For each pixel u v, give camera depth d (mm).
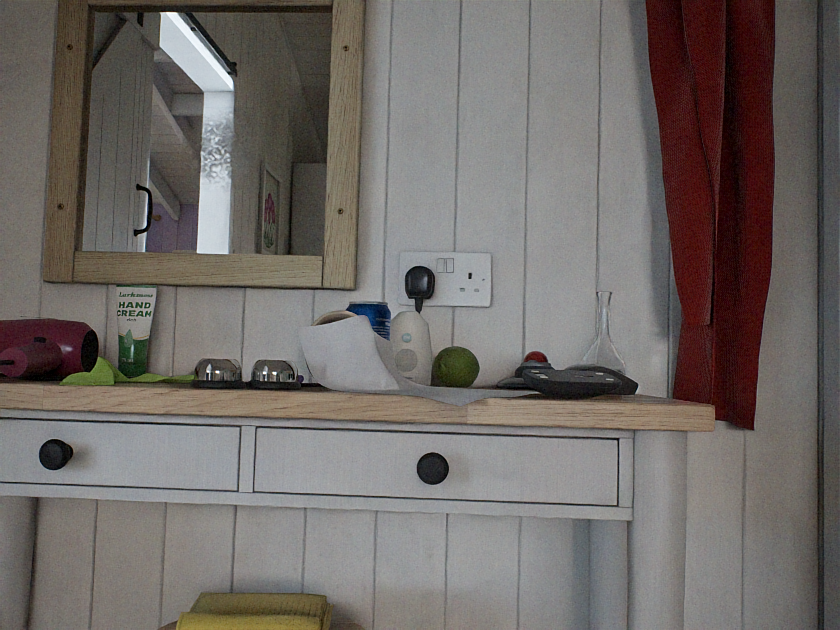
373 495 921
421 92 1347
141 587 1325
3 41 1399
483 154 1334
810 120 1304
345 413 890
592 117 1326
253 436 935
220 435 936
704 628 1267
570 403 876
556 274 1314
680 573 881
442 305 1314
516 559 1290
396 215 1337
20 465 948
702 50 1203
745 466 1278
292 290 1340
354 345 1039
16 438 950
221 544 1321
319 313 1335
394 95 1349
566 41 1337
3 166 1385
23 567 1277
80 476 943
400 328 1230
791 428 1276
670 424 868
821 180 1297
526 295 1315
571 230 1317
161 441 939
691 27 1220
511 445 914
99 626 1325
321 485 925
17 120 1388
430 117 1343
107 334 1354
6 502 1260
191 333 1346
